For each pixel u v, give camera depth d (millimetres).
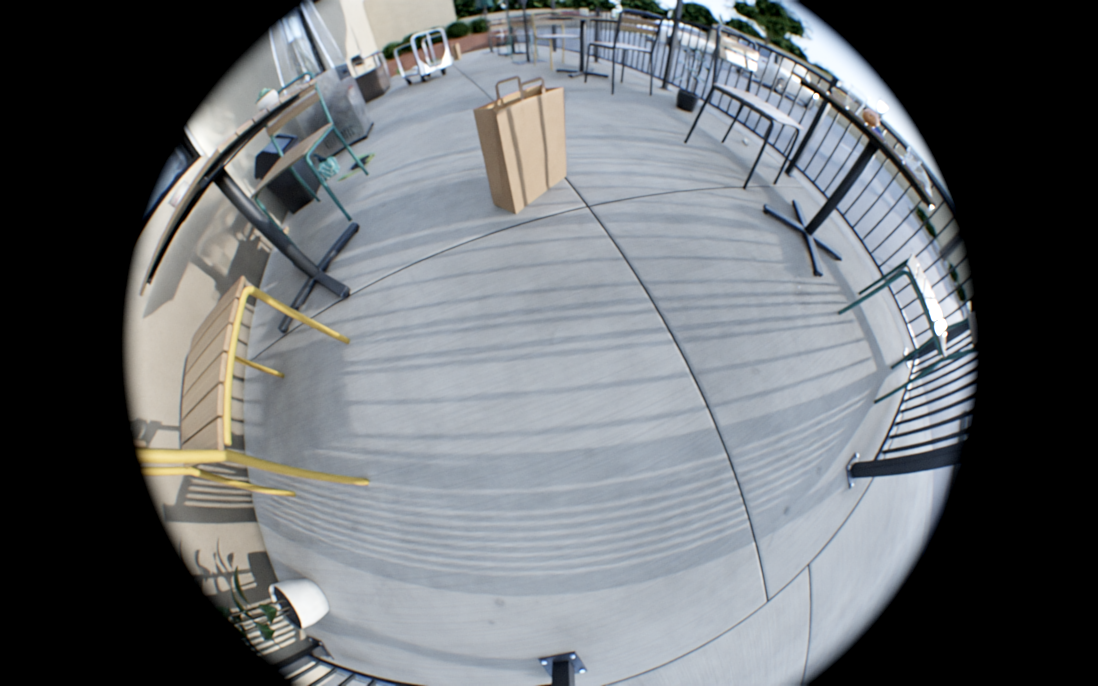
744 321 723
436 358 713
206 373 231
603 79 1711
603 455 609
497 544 533
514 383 681
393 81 2914
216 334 264
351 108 1124
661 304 750
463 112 1402
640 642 391
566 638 416
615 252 823
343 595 424
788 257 827
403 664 327
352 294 822
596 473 594
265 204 912
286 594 268
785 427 593
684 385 661
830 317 719
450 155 1122
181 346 326
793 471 539
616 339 715
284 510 518
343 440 627
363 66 2352
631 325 728
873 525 353
